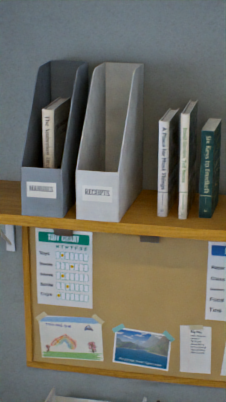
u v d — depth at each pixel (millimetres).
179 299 2193
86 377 2336
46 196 1918
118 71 2051
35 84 1974
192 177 1986
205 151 1881
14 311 2324
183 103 2052
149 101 2069
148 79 2053
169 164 1917
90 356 2299
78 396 2361
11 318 2333
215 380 2239
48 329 2302
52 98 2106
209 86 2026
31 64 2106
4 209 1984
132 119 1957
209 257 2140
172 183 1981
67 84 2088
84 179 1887
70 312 2273
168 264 2171
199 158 2084
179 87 2043
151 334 2239
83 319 2270
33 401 2399
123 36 2035
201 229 1859
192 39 2001
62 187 1906
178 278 2176
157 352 2251
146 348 2255
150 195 2088
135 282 2206
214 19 1976
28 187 1920
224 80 2013
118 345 2270
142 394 2314
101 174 1874
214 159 1902
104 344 2279
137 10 2009
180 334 2220
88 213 1908
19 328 2336
